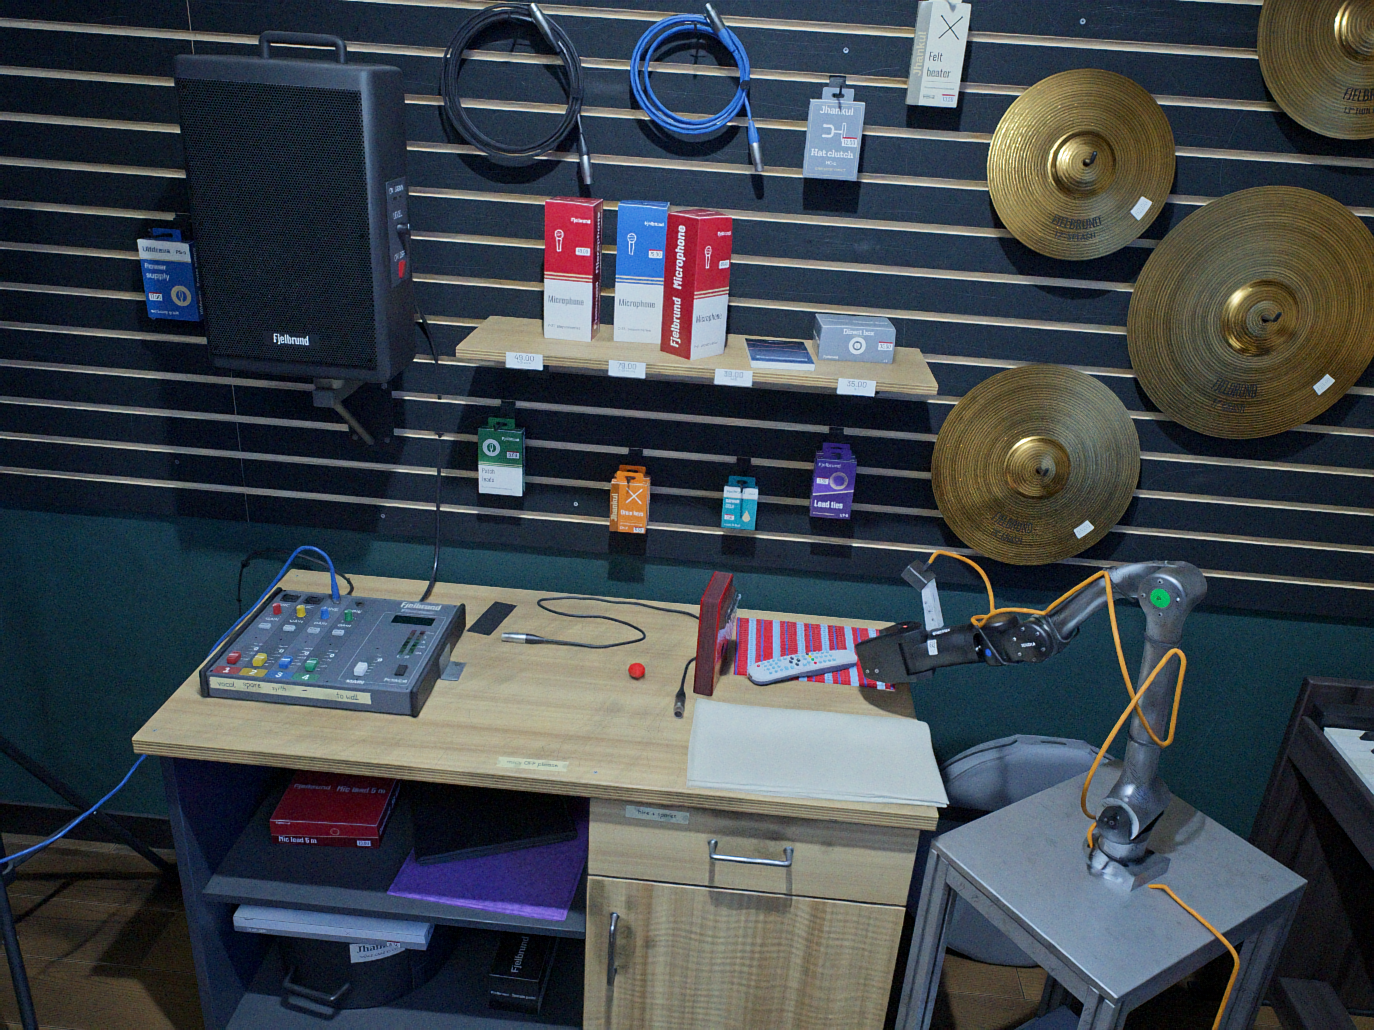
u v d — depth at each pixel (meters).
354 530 2.161
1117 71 1.722
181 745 1.645
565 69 1.783
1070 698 2.214
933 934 1.670
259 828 2.001
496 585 2.209
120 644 2.339
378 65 1.640
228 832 1.932
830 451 1.941
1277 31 1.644
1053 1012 1.952
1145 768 1.527
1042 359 1.917
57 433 2.124
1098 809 1.560
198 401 2.073
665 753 1.692
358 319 1.650
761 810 1.612
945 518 1.999
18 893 2.395
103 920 2.337
